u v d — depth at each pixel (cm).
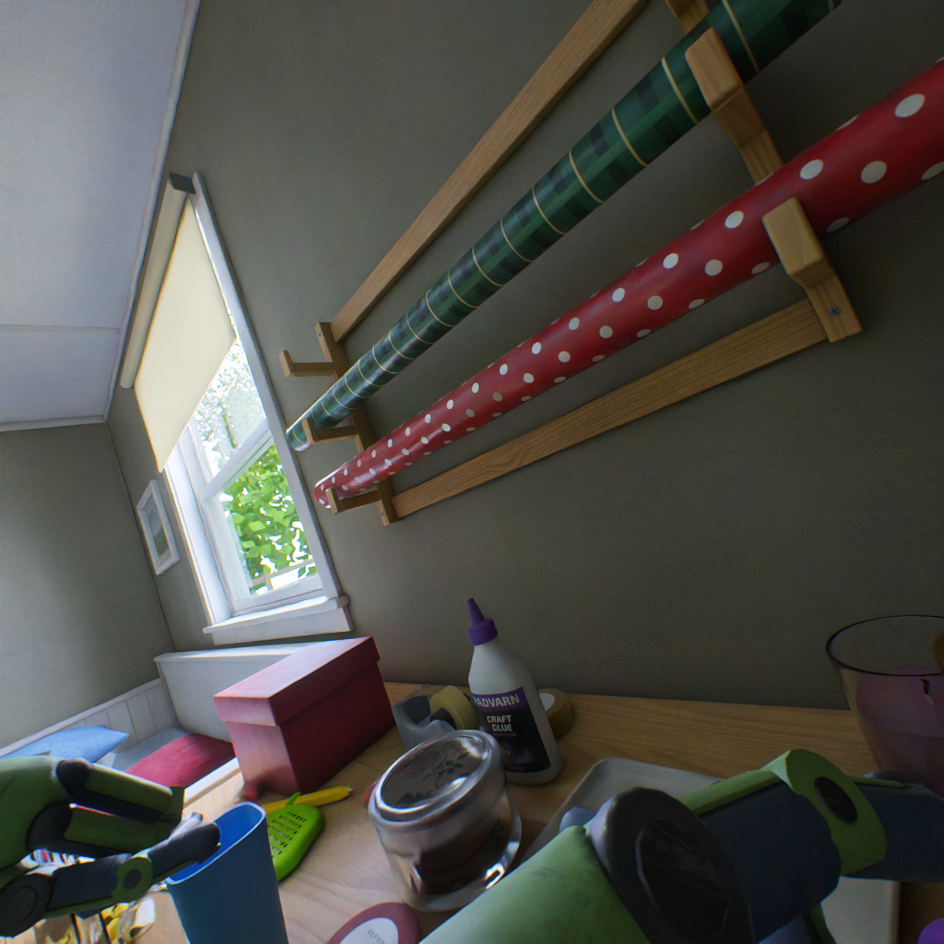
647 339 42.1
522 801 39.2
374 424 74.6
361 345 73.0
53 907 19.8
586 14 39.3
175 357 132.2
